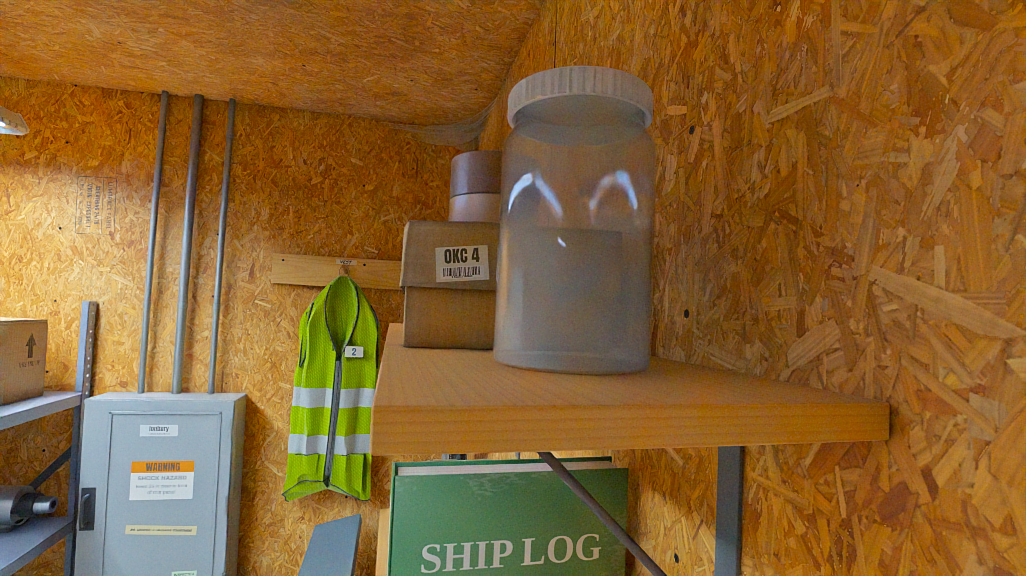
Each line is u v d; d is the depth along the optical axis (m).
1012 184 0.198
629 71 0.556
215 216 1.441
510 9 0.957
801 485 0.295
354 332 1.437
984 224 0.208
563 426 0.202
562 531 0.458
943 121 0.226
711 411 0.218
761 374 0.333
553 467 0.321
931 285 0.228
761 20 0.350
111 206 1.379
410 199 1.574
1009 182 0.199
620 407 0.208
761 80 0.347
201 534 1.295
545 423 0.200
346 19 1.012
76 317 1.348
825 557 0.275
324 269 1.488
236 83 1.334
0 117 1.121
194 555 1.289
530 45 1.011
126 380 1.371
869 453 0.254
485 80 1.264
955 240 0.219
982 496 0.202
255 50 1.151
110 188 1.380
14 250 1.319
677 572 0.414
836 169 0.283
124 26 1.060
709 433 0.217
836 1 0.287
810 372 0.294
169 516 1.279
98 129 1.378
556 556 0.456
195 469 1.298
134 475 1.264
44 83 1.350
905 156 0.243
